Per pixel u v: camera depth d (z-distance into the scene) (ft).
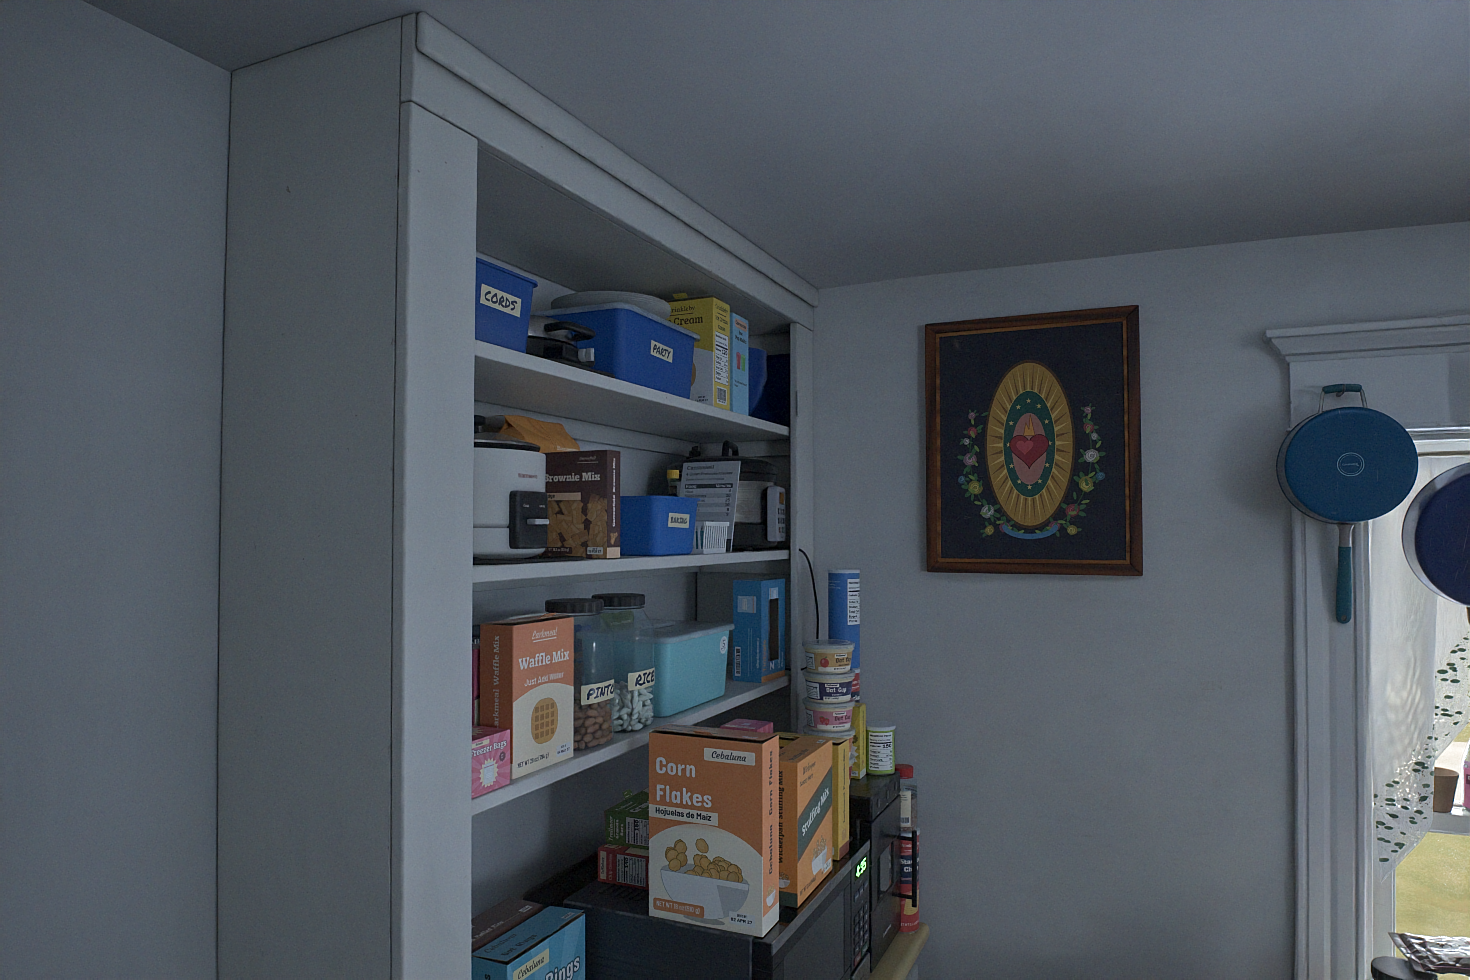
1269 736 6.207
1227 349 6.382
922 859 7.179
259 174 3.861
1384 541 6.042
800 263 6.933
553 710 4.519
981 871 6.987
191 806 3.781
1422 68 3.869
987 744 6.997
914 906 6.659
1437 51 3.723
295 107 3.780
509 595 5.703
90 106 3.437
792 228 6.128
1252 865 6.225
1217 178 5.176
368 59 3.612
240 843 3.798
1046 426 6.833
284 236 3.783
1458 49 3.704
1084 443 6.717
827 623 7.562
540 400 5.331
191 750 3.787
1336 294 6.111
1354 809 5.938
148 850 3.610
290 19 3.568
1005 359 6.971
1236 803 6.279
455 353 3.725
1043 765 6.821
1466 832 5.845
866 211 5.810
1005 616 6.968
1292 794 6.139
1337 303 6.107
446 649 3.656
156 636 3.660
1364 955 5.874
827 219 5.956
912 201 5.626
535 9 3.504
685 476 6.745
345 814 3.549
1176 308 6.526
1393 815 5.872
